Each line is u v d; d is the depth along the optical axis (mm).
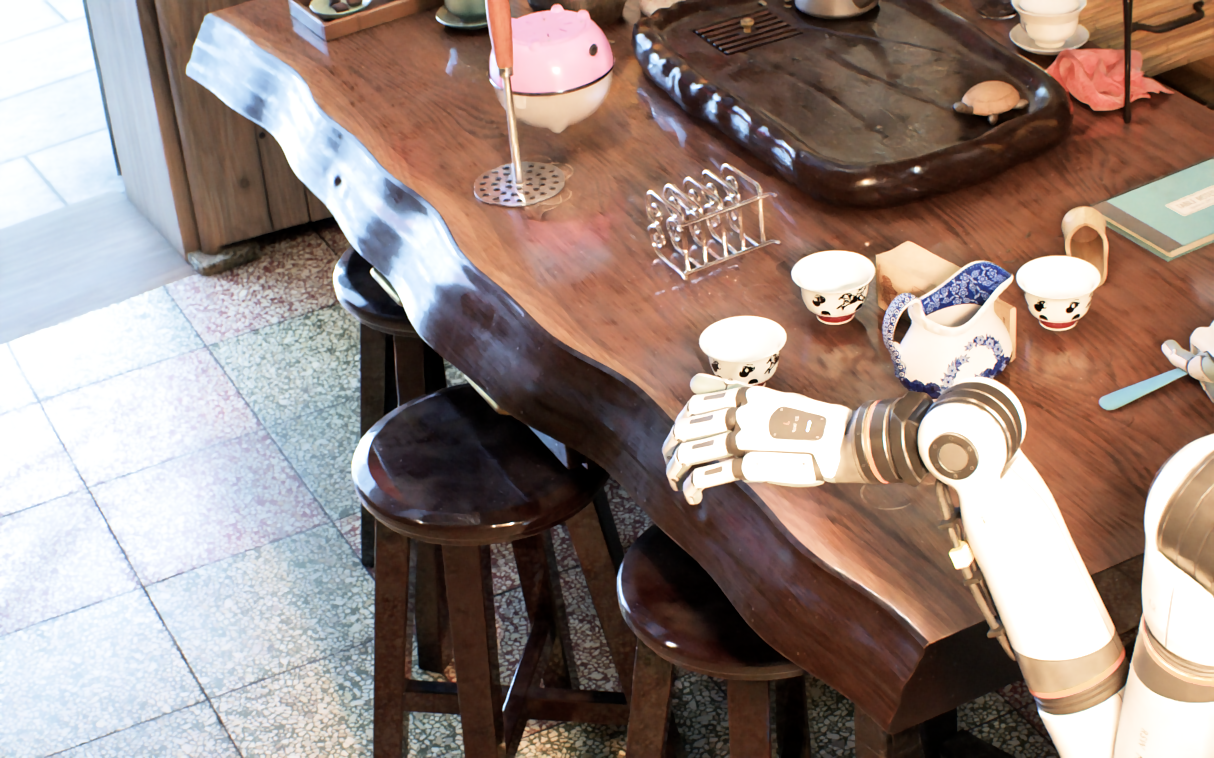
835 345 2464
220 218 4275
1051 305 2415
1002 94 2752
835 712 3151
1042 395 2354
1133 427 2294
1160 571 1536
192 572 3538
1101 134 2802
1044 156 2768
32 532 3660
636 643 2876
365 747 3175
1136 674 1641
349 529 3596
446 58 3136
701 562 2305
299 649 3363
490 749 2809
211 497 3698
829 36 2984
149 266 4318
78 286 4282
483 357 2605
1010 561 1720
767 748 2496
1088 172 2727
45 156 4769
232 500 3687
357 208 2904
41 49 5231
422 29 3222
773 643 2191
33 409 3962
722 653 2438
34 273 4339
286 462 3762
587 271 2635
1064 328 2447
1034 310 2435
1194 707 1608
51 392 4002
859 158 2705
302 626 3407
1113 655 1746
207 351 4067
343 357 4010
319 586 3483
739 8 3078
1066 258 2467
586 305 2575
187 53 4099
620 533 3528
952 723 3005
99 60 4400
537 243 2698
